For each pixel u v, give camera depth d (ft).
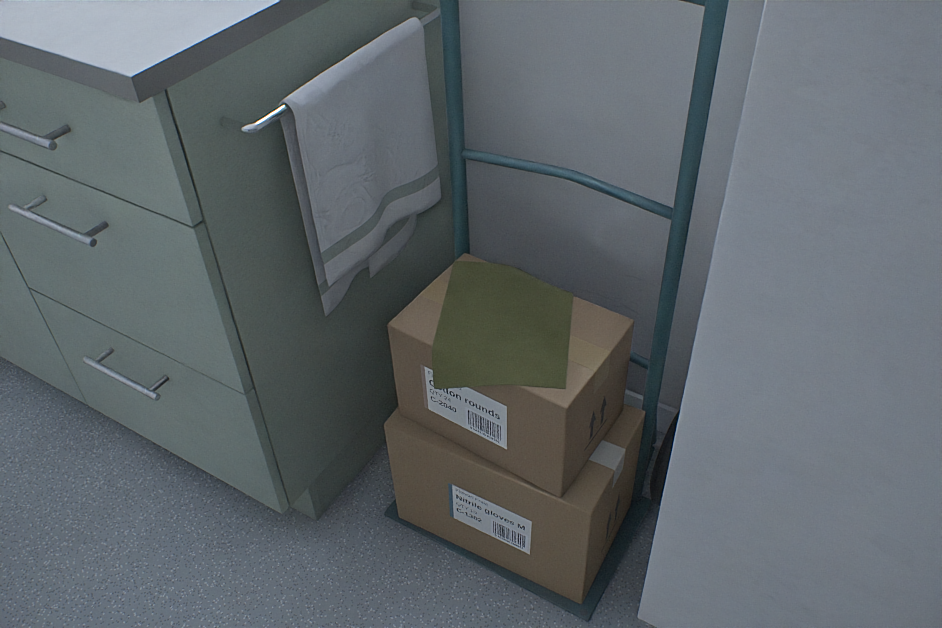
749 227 2.426
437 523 4.683
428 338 3.837
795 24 2.024
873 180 2.149
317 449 4.633
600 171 4.427
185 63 2.947
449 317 3.934
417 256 4.897
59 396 5.725
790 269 2.436
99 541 4.838
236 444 4.308
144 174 3.214
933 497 2.652
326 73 3.392
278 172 3.580
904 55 1.936
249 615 4.463
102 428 5.494
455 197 4.170
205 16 3.143
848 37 1.977
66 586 4.624
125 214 3.484
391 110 3.825
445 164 4.824
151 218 3.387
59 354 4.925
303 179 3.548
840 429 2.689
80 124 3.247
